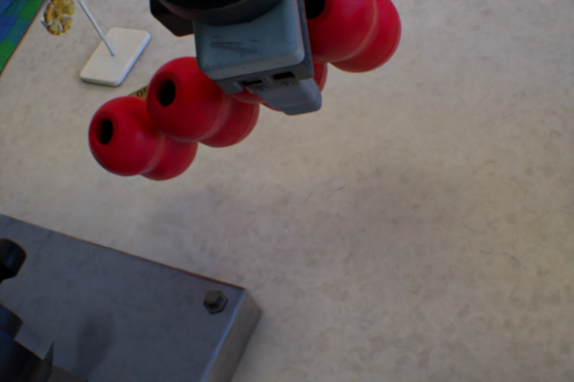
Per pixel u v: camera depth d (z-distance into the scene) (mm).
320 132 486
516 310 388
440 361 386
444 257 416
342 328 411
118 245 483
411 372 387
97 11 619
